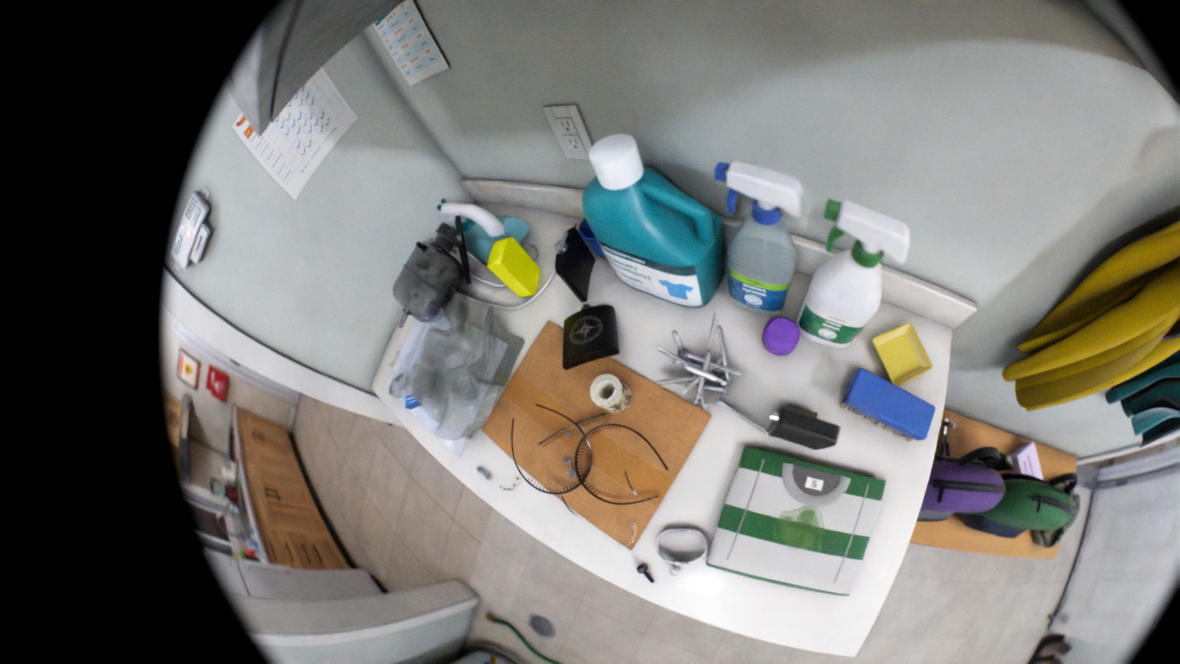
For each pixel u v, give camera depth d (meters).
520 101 0.406
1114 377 0.222
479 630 1.033
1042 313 0.354
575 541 0.438
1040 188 0.213
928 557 1.029
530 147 0.515
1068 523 0.508
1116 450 0.466
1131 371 0.185
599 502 0.455
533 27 0.269
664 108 0.367
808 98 0.287
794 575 0.378
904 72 0.209
